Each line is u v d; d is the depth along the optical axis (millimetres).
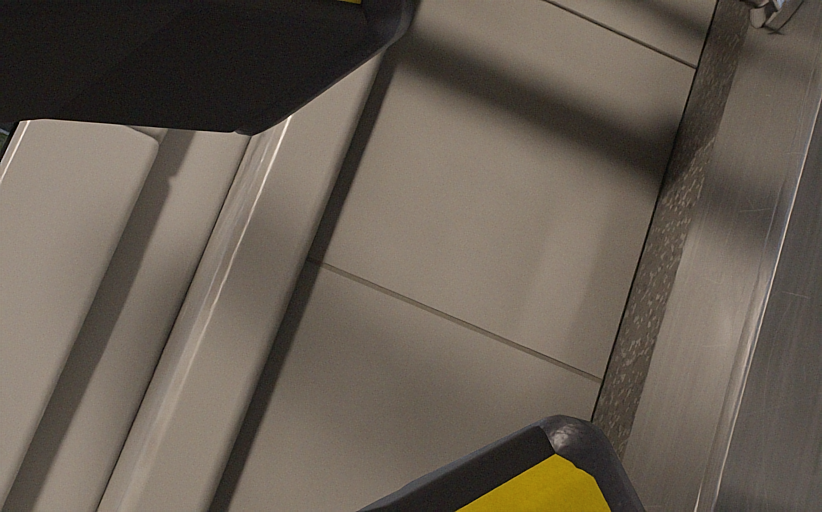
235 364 615
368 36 142
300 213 640
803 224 544
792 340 530
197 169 805
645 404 599
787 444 518
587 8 718
